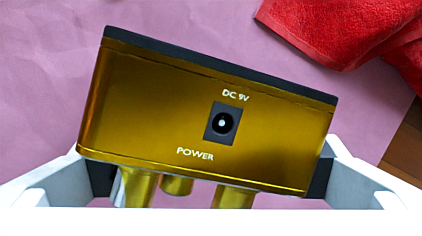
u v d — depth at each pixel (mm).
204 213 62
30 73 172
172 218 60
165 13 184
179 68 75
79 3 171
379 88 235
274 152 87
